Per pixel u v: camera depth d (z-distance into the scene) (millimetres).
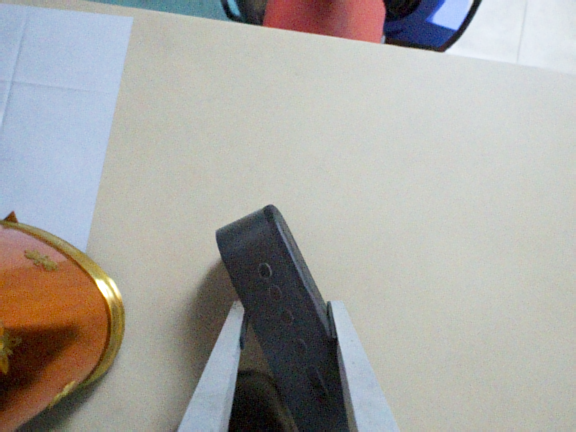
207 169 266
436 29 1038
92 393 256
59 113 279
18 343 156
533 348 237
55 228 270
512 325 239
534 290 240
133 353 257
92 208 269
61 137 277
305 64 268
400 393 241
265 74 270
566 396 233
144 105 275
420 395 240
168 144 270
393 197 254
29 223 272
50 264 210
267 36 272
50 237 247
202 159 267
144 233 265
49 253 224
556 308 238
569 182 245
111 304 236
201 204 264
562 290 239
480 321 241
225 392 144
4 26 290
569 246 241
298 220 257
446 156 253
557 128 250
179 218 264
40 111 280
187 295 258
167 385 253
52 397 190
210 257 259
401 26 1064
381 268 249
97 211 269
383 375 243
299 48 270
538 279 241
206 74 273
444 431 236
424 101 258
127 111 275
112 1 536
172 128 271
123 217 267
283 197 260
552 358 236
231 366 159
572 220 243
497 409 235
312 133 262
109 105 276
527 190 247
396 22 1052
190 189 265
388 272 249
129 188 269
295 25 633
